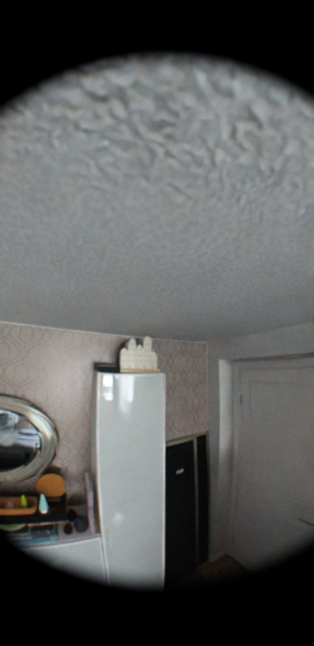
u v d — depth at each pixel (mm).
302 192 165
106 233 261
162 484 824
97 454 717
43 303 578
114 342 1198
